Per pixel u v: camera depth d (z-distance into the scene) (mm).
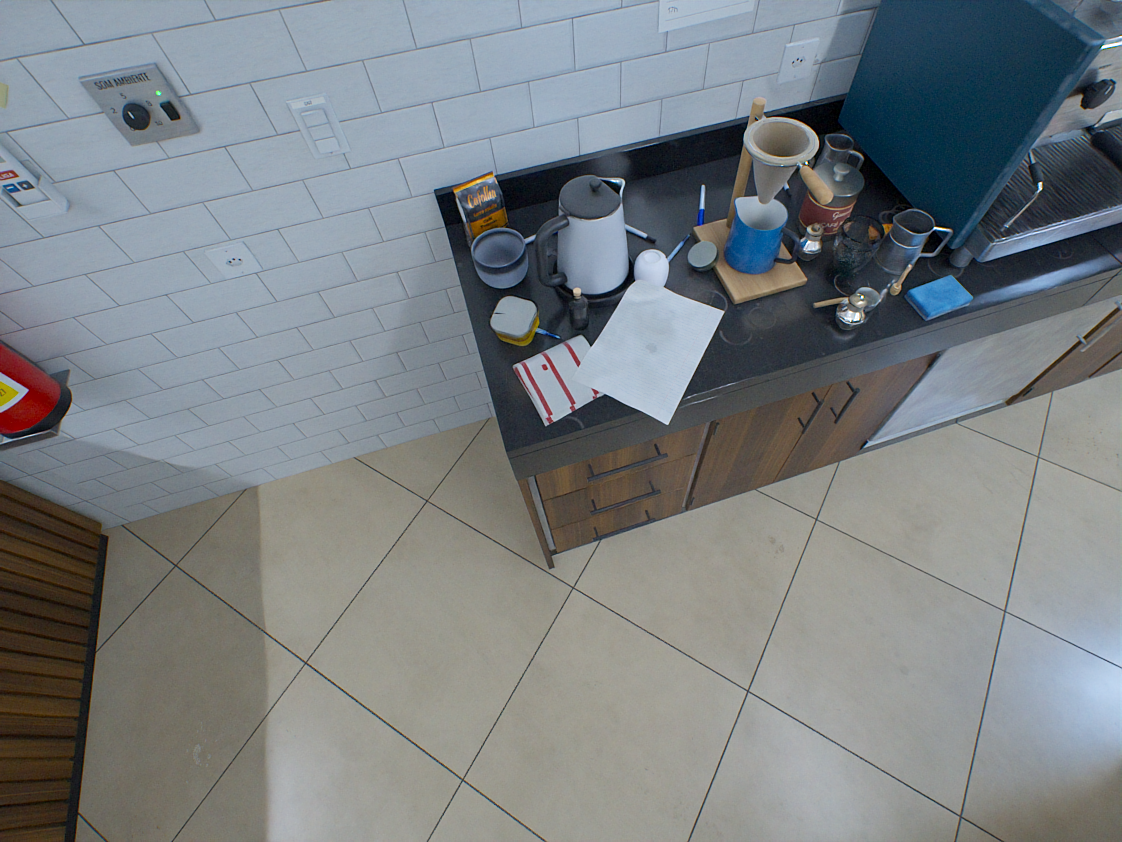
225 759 1623
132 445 1674
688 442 1369
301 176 1178
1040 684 1668
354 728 1654
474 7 1025
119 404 1529
